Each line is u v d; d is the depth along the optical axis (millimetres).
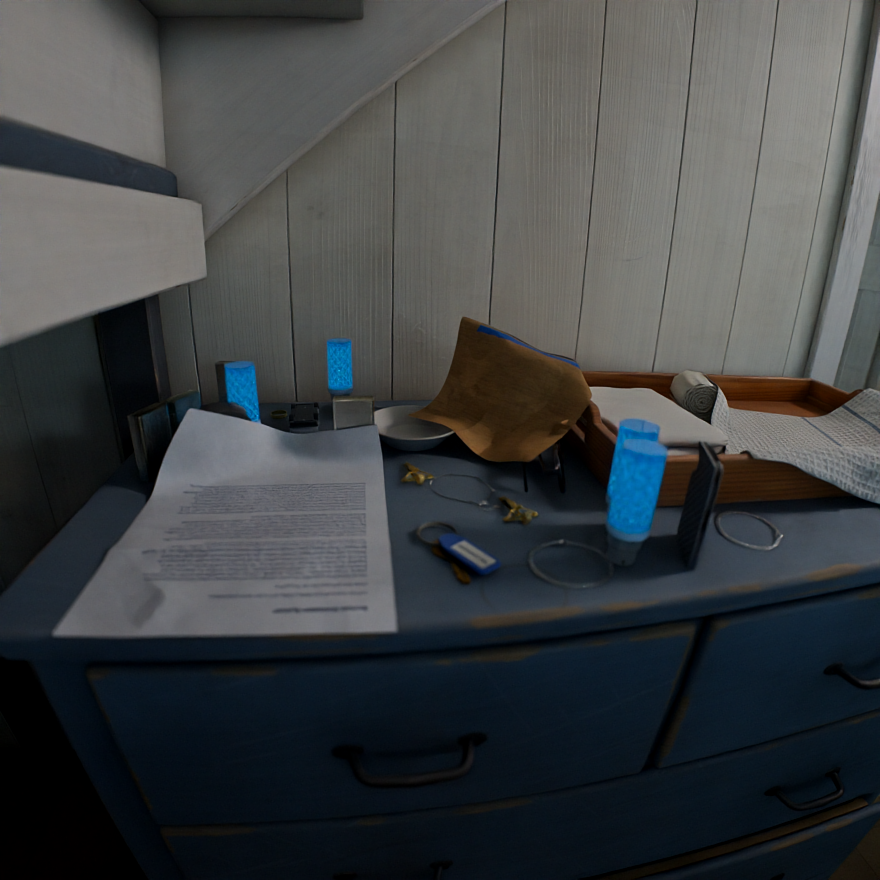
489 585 346
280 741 340
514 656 339
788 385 755
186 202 512
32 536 732
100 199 329
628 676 368
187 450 452
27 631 273
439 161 628
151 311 608
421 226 657
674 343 775
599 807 443
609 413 580
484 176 644
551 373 551
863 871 724
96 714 326
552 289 715
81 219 306
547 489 483
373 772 368
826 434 622
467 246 675
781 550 386
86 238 314
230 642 290
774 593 351
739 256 736
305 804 374
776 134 671
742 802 499
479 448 542
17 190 238
